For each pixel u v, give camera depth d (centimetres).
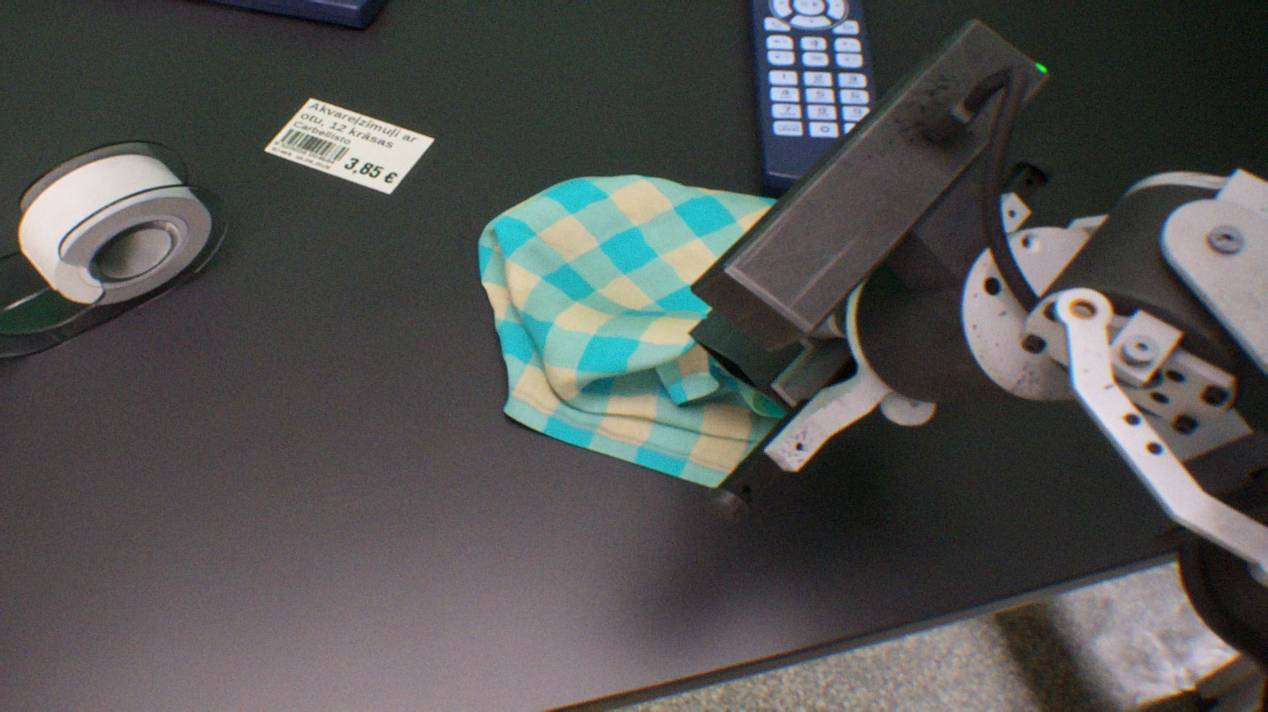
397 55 72.2
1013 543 55.9
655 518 57.2
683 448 58.8
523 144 68.6
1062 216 65.2
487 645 54.2
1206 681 125.9
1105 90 69.7
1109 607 135.1
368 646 54.4
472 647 54.2
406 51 72.4
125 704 53.2
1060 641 133.3
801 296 40.5
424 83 71.1
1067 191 66.1
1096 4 73.2
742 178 67.1
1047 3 73.3
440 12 73.9
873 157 42.5
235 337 62.8
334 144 68.9
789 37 69.4
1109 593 135.9
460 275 64.4
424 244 65.4
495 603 55.3
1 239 66.2
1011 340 42.5
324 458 59.2
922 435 58.9
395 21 73.6
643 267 63.4
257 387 61.3
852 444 58.8
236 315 63.4
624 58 71.7
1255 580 35.8
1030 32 72.1
